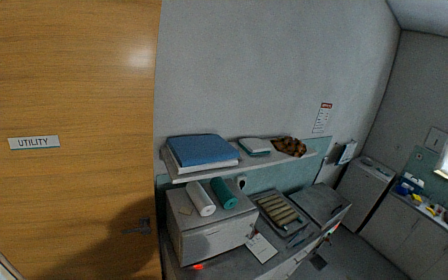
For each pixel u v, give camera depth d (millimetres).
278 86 1112
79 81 490
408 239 1487
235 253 955
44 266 659
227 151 827
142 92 609
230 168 829
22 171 481
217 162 797
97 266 840
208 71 854
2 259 525
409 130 1935
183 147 796
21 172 480
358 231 2222
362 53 1473
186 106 879
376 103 2189
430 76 1596
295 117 1329
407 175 1805
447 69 1374
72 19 403
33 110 443
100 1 420
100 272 871
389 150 2210
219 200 906
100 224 741
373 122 2422
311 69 1196
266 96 1099
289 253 983
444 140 1445
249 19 828
